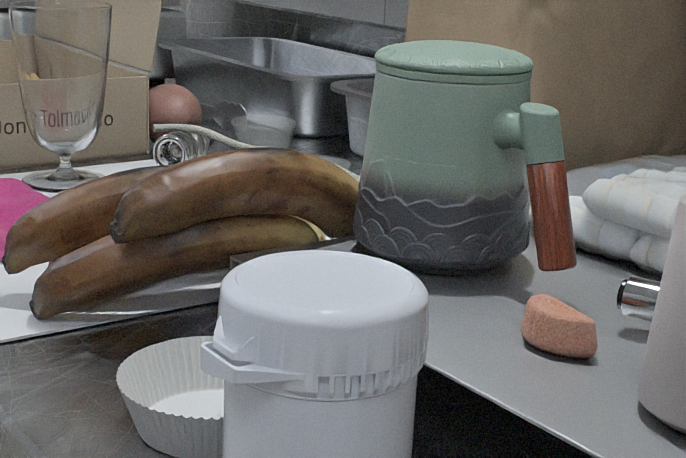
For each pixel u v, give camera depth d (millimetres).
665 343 381
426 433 472
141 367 482
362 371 329
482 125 519
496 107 520
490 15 778
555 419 393
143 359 484
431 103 517
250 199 554
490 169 525
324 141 1069
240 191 547
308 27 1331
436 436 469
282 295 341
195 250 555
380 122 538
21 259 588
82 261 550
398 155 530
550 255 501
